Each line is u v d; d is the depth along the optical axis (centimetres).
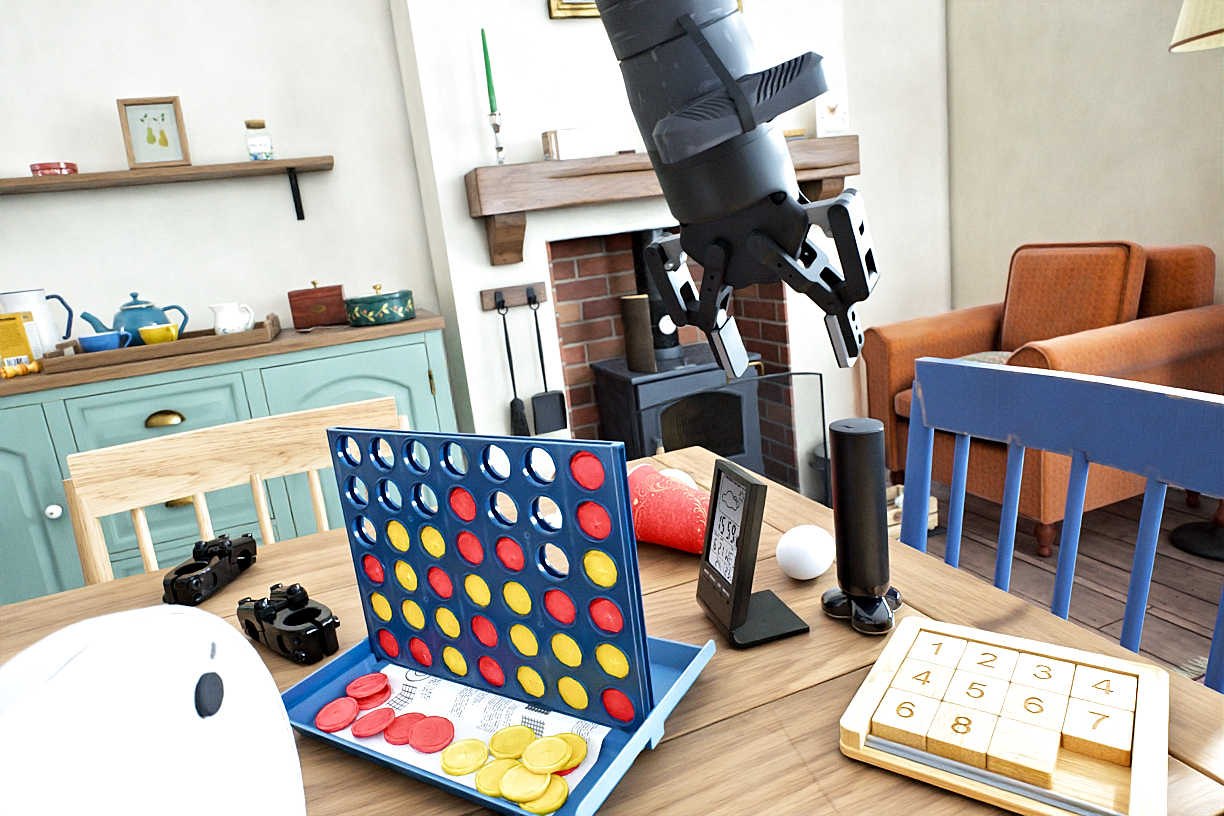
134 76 210.0
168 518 188.8
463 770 44.9
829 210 40.9
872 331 256.0
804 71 35.7
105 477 87.8
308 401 196.9
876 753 41.7
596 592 44.3
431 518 50.0
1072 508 69.8
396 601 54.4
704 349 263.7
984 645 48.7
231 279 226.3
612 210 229.2
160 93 212.7
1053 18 262.1
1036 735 40.3
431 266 246.6
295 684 52.1
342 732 50.5
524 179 203.0
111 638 23.4
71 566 182.6
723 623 55.2
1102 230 259.2
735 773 42.8
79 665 21.9
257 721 31.2
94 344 183.9
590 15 215.4
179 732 26.0
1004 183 291.8
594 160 209.1
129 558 186.9
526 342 226.0
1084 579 200.5
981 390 77.4
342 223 234.9
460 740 47.7
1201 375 219.2
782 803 40.2
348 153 232.5
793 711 47.5
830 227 41.8
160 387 183.4
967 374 78.5
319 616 61.2
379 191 237.4
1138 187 245.7
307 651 59.4
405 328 200.7
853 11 287.9
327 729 50.4
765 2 236.5
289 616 62.2
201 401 187.5
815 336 262.7
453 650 52.9
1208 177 226.8
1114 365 201.4
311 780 46.4
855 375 271.5
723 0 38.2
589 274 265.2
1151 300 227.8
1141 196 245.4
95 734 22.1
